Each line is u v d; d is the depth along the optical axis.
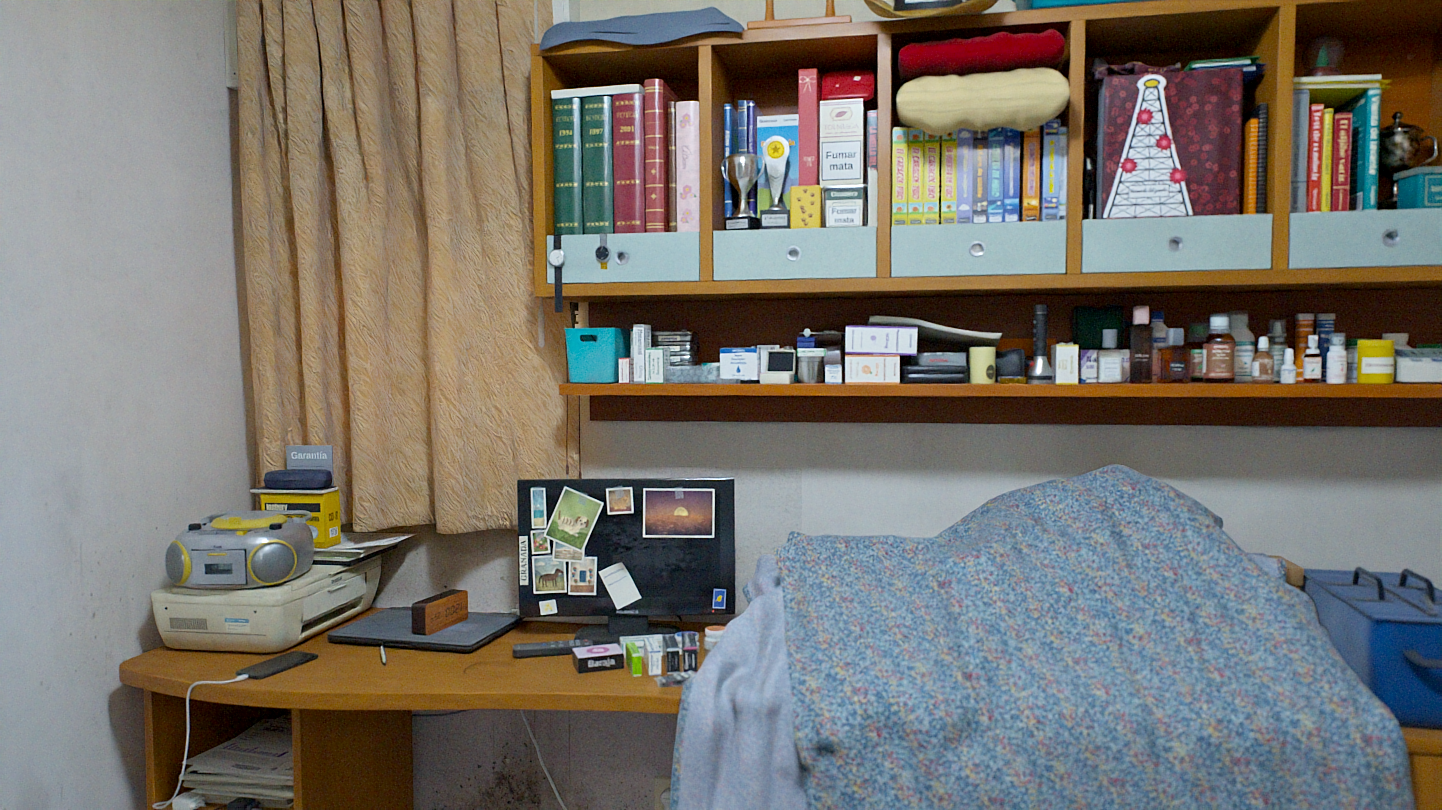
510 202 2.339
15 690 1.934
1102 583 1.881
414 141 2.382
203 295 2.424
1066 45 1.995
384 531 2.569
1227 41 2.081
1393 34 2.051
